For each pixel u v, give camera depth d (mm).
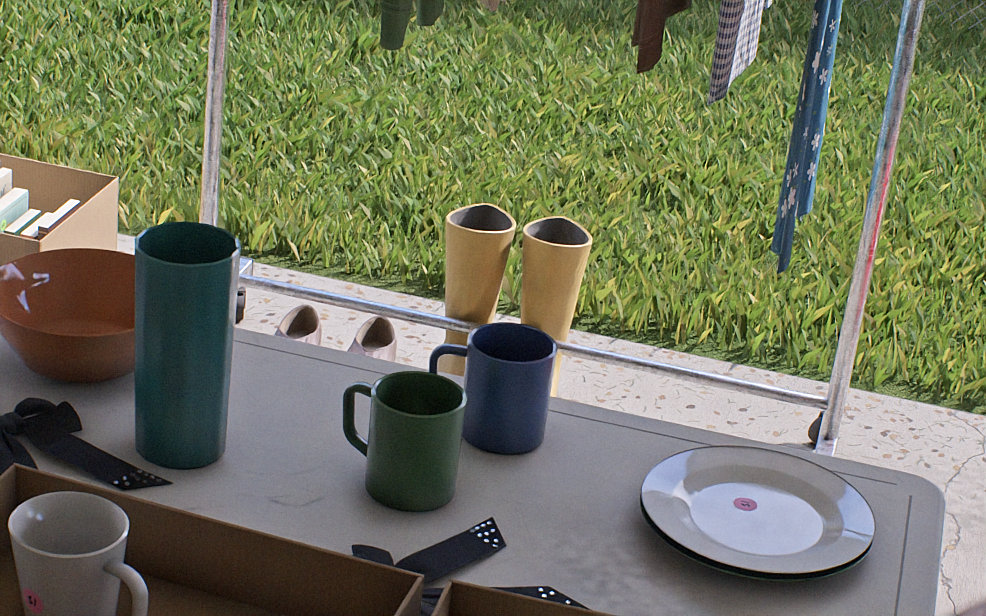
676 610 1550
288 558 1451
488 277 3263
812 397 3162
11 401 1732
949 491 3264
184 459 1654
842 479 1723
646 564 1608
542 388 1730
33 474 1493
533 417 1738
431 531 1619
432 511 1647
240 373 1832
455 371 3280
